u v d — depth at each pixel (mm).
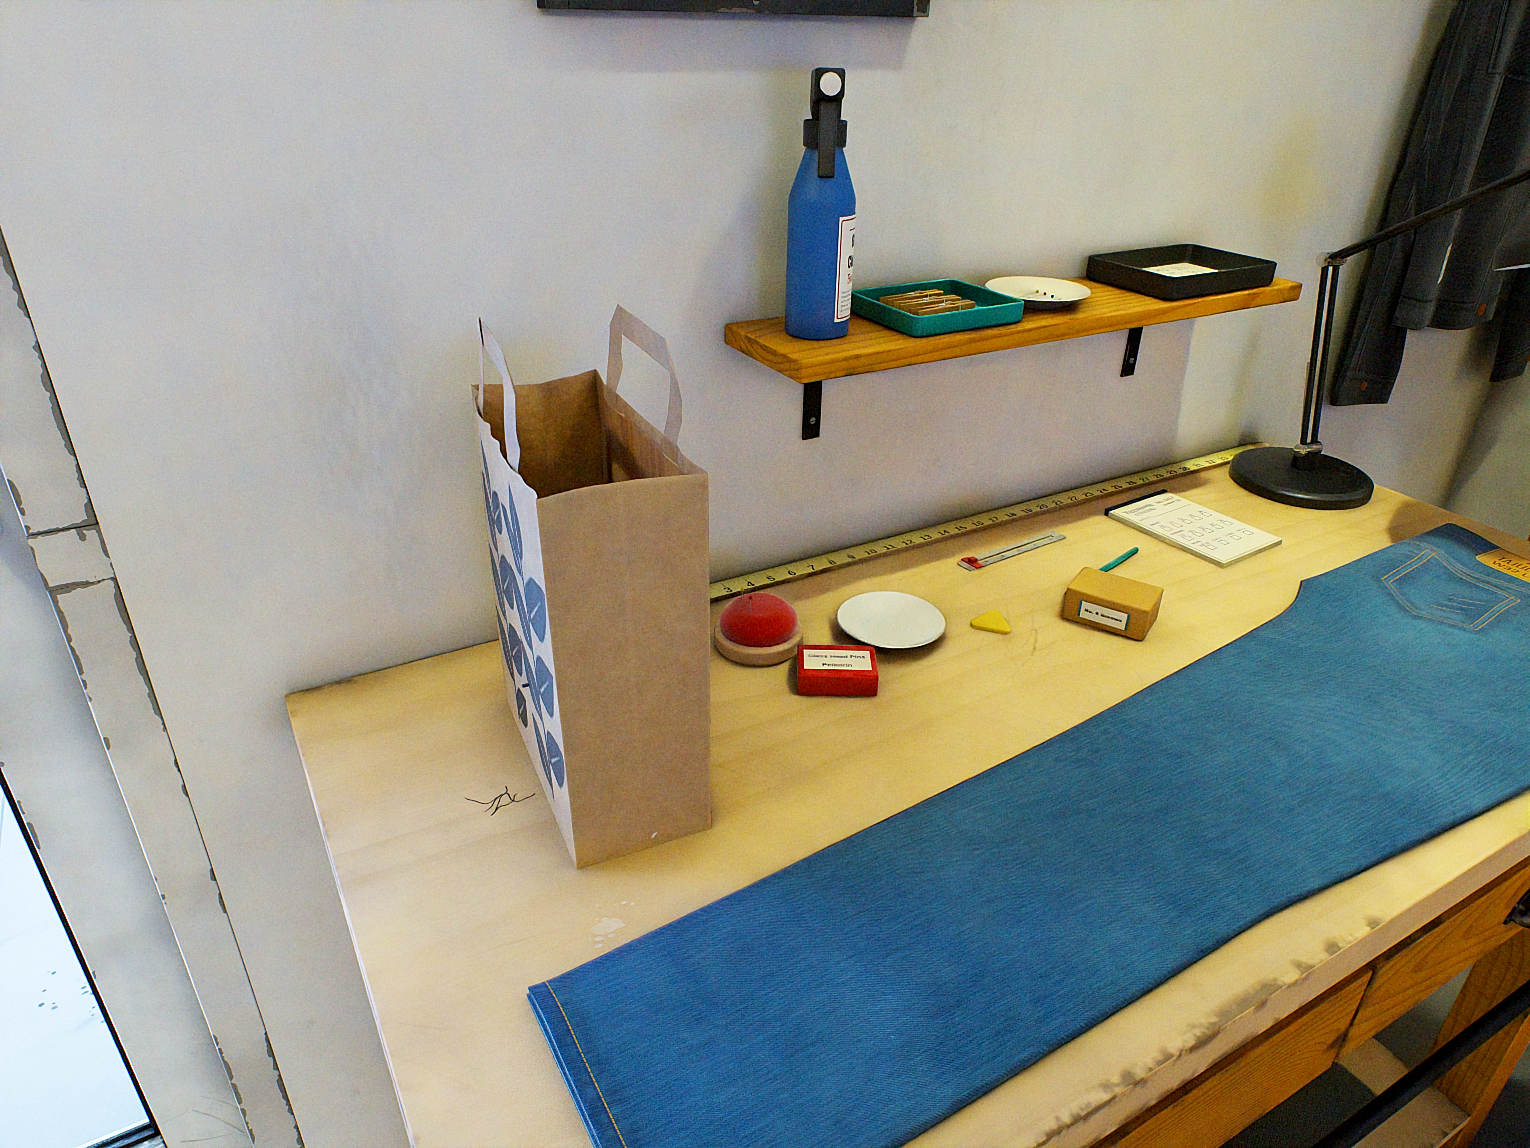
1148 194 1140
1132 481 1305
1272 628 984
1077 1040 592
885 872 691
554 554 587
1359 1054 1381
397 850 715
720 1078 554
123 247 684
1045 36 982
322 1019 1050
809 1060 565
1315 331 1249
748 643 920
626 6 762
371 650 901
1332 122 1245
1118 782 777
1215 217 1212
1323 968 650
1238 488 1305
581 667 629
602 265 857
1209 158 1165
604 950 642
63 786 916
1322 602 1017
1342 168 1292
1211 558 1118
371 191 745
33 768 896
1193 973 635
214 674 839
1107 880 688
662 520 610
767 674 915
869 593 1015
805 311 881
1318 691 889
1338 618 995
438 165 760
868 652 909
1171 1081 597
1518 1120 1473
